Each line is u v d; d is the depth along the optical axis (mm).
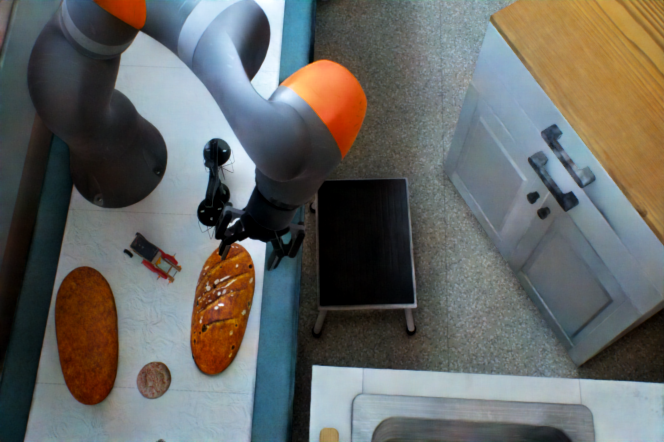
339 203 2276
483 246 2466
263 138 965
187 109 1859
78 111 1417
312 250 2464
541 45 1825
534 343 2338
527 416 1363
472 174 2377
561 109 1763
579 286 2063
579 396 1379
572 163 1769
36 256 1709
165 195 1767
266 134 961
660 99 1764
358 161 2593
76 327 1576
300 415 2256
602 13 1863
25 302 1666
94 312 1593
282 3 1986
